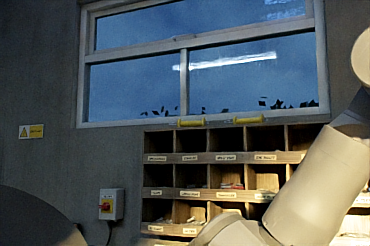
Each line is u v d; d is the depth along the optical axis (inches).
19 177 80.15
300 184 13.41
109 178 70.05
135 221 66.26
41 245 6.37
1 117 85.39
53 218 7.26
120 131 70.55
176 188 55.11
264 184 56.72
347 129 14.53
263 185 56.76
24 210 6.89
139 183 67.06
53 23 82.48
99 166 71.46
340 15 56.12
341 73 54.86
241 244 13.55
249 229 14.31
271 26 62.39
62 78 78.94
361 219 50.42
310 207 12.94
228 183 55.73
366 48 11.45
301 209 13.05
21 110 82.87
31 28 85.36
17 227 6.37
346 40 55.23
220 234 14.06
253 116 61.43
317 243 13.04
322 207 12.83
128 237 66.40
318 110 57.17
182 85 68.37
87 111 79.24
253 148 56.55
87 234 70.33
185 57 68.95
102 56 77.36
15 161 81.38
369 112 14.56
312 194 12.98
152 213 60.72
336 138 12.77
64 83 78.49
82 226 71.10
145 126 68.29
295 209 13.17
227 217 14.71
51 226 7.00
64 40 80.28
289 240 13.17
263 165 57.19
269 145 57.24
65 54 79.56
